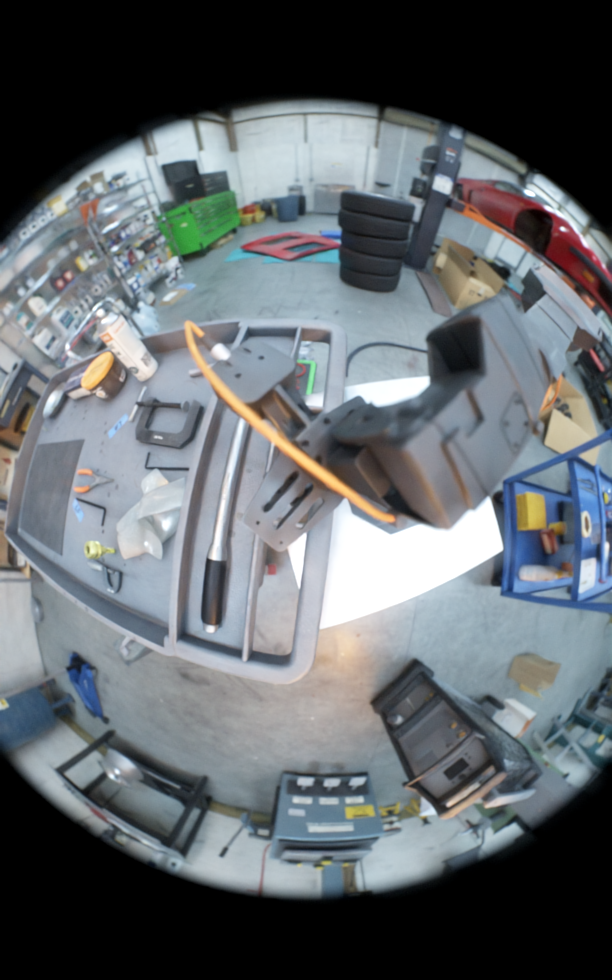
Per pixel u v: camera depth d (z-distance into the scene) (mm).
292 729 881
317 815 382
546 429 1269
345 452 133
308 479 180
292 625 1029
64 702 637
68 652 897
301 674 252
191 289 1662
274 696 937
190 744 809
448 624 1006
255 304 1514
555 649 868
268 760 806
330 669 974
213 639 288
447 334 77
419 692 748
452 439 67
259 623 1031
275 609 1046
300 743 852
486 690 873
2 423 475
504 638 955
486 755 231
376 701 847
